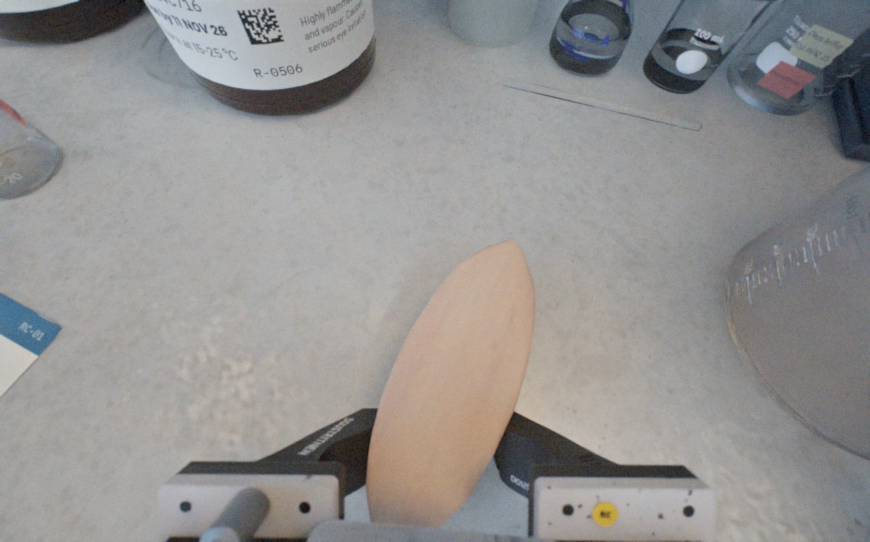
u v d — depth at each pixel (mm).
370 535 69
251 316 189
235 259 202
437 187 231
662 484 87
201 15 185
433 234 216
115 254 200
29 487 153
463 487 126
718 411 180
